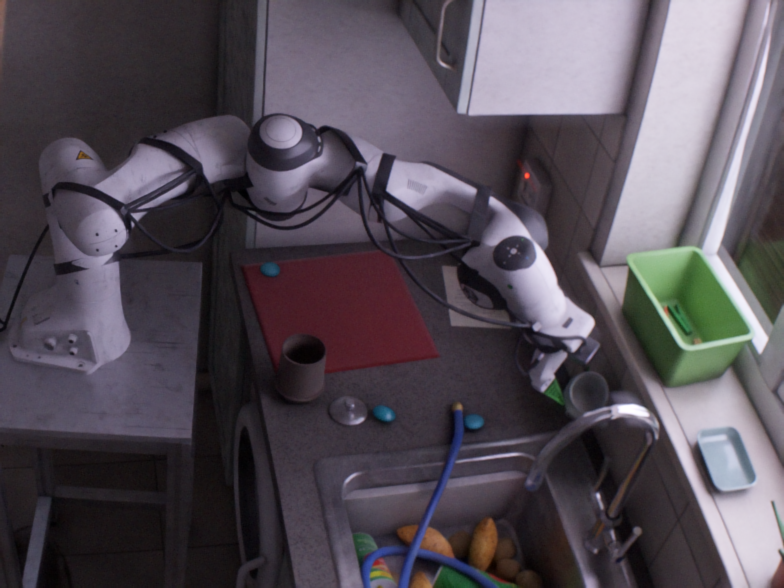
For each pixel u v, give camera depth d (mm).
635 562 1476
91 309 1834
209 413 2992
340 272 2067
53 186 1700
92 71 2374
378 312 1973
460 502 1724
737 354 1410
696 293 1543
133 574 2582
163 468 2846
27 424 1799
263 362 1891
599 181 1649
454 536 1716
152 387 1853
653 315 1467
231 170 1728
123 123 2469
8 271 2111
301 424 1772
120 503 2607
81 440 1799
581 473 1630
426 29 1642
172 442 1774
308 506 1637
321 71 1871
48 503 2602
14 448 2924
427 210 2092
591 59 1474
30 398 1846
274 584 2033
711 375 1443
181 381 1861
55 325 1868
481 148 1993
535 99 1523
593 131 1656
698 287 1537
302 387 1767
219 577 2560
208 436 2926
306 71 1871
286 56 1849
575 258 1728
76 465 2868
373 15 1796
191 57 2358
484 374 1831
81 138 2493
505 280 1472
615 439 1612
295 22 1804
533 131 1925
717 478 1302
